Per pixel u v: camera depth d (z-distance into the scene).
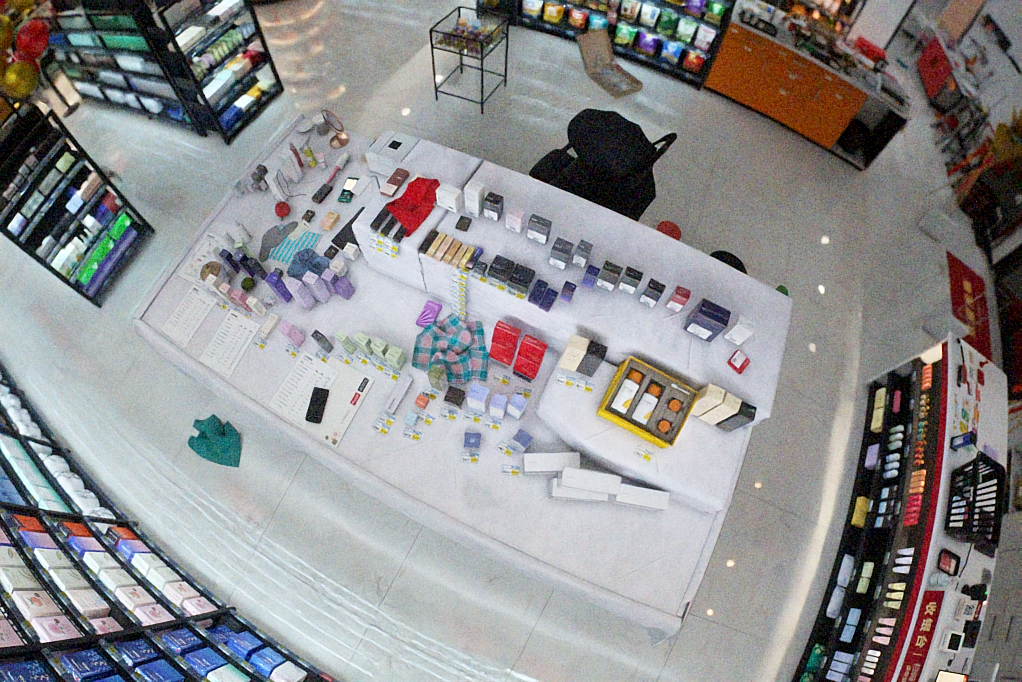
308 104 3.700
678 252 1.839
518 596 2.296
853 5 3.705
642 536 1.729
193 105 3.156
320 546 2.366
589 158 2.350
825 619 2.089
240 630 2.043
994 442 1.694
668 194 3.341
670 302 1.699
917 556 1.697
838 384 2.777
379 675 2.099
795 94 3.354
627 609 1.615
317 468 2.535
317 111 3.657
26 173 1.863
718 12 3.111
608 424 1.721
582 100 3.733
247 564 2.297
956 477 1.588
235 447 2.539
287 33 4.229
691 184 3.394
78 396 2.625
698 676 2.092
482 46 2.995
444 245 1.801
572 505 1.778
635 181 2.366
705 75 3.699
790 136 3.731
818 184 3.502
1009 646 1.401
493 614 2.256
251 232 2.250
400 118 3.602
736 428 1.646
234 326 2.039
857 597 1.956
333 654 2.131
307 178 2.388
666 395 1.610
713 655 2.138
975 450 1.683
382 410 1.911
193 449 2.522
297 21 4.331
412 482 1.802
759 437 2.639
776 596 2.255
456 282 1.834
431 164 1.989
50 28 2.767
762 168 3.521
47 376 2.670
